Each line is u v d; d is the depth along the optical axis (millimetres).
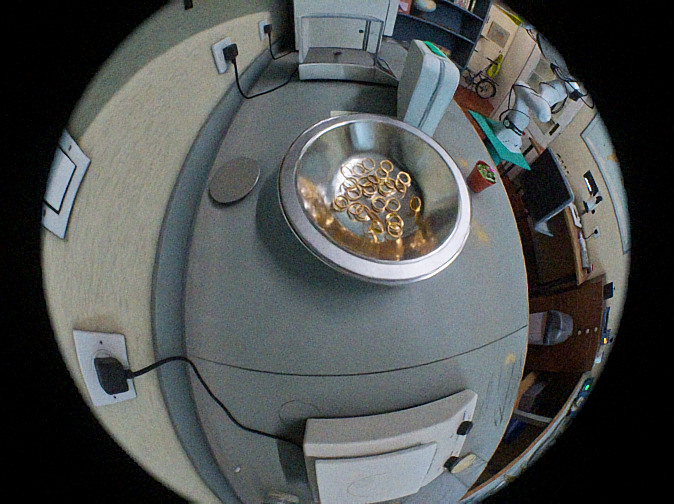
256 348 219
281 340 225
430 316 242
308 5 266
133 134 107
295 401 199
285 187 210
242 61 312
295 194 208
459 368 217
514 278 263
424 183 269
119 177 105
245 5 148
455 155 338
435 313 243
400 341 231
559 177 521
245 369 209
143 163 143
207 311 228
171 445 74
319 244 193
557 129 582
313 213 217
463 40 650
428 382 212
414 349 228
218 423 169
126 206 126
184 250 245
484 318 241
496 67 1446
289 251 260
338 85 395
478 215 296
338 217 256
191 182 251
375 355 225
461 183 227
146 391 101
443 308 246
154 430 67
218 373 201
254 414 186
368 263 190
